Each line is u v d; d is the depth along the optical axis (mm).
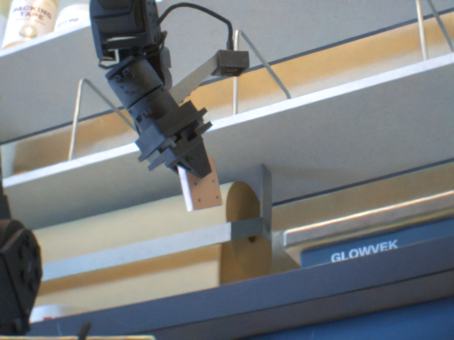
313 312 820
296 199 1712
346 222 861
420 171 1752
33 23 2066
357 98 1477
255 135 1553
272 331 852
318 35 1857
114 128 2161
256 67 1933
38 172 1660
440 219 832
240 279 1523
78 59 1909
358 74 1945
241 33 1686
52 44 1872
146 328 853
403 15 1813
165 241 1468
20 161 2237
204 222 1515
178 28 1838
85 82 1790
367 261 796
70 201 1717
